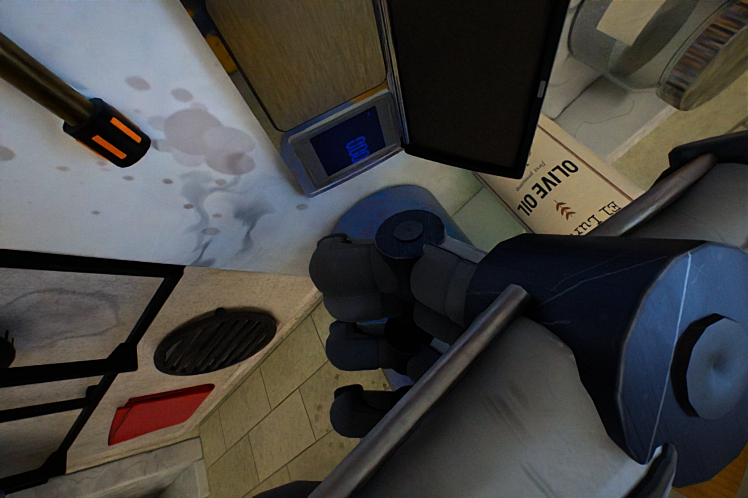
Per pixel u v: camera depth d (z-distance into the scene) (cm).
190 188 18.0
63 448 38.4
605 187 18.1
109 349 32.1
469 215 32.6
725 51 16.2
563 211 18.8
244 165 18.5
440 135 19.5
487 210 31.5
